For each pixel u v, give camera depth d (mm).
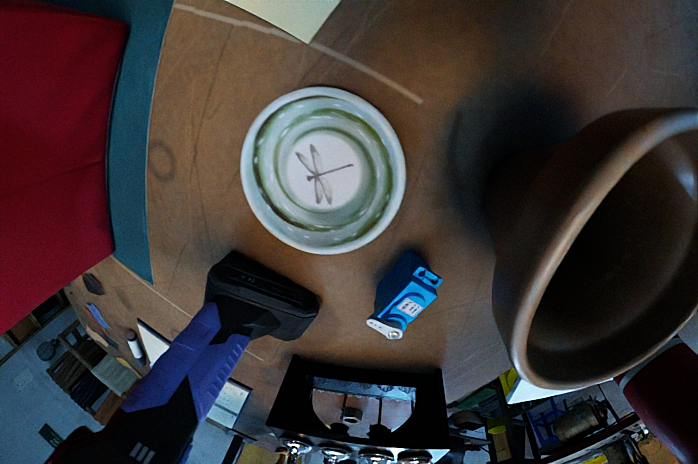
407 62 103
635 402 169
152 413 78
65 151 110
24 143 72
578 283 95
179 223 184
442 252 155
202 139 143
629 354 59
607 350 68
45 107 75
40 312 1433
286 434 176
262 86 121
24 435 700
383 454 160
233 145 142
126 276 250
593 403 720
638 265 67
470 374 218
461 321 182
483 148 118
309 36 102
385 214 127
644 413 147
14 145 65
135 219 192
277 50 108
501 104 103
